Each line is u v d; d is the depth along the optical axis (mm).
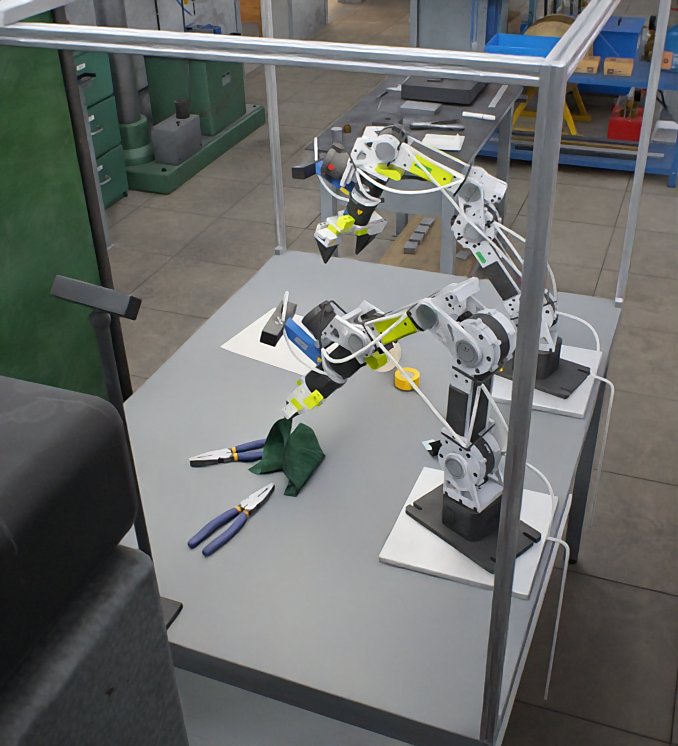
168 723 622
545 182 818
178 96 5600
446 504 1571
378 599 1491
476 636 1422
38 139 1939
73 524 498
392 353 2009
